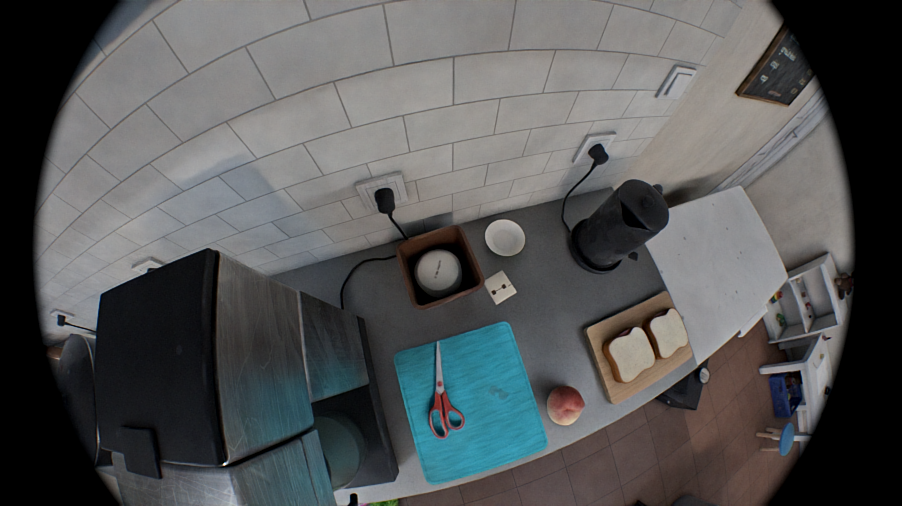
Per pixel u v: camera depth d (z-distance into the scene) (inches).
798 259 42.00
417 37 9.43
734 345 50.38
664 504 36.21
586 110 16.01
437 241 23.61
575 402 17.37
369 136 13.78
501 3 8.64
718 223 29.03
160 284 6.33
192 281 6.38
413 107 12.86
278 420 7.57
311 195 16.58
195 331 5.76
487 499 41.75
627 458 42.88
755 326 51.62
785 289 47.54
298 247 21.95
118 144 7.17
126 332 5.58
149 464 3.75
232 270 7.77
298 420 8.72
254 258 21.13
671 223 29.05
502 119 15.29
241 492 4.53
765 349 48.17
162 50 5.43
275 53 8.02
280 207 16.54
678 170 30.84
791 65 10.68
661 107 16.88
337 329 16.05
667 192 38.53
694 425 43.58
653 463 41.41
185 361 5.39
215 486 4.37
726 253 27.05
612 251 20.74
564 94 14.31
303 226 19.42
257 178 13.54
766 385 43.55
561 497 40.82
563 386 19.03
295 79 9.39
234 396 6.05
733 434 40.13
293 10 6.81
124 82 5.30
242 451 5.38
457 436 19.08
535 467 44.13
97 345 5.24
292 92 9.88
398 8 8.06
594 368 20.94
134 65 5.09
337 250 24.66
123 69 4.86
